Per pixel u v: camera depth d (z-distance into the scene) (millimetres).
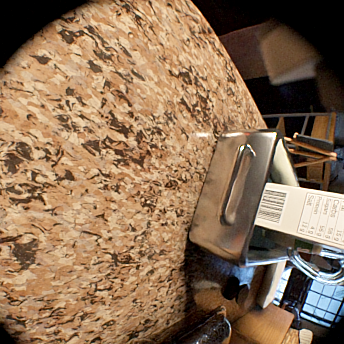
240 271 413
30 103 98
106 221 151
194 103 197
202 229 218
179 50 167
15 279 109
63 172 120
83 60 113
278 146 218
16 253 108
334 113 1457
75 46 107
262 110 2202
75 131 120
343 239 171
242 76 1778
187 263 248
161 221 196
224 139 229
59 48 100
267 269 602
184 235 231
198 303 297
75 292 142
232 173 173
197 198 235
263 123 344
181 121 188
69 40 103
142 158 163
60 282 132
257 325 497
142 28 136
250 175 196
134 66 139
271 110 2132
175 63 167
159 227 196
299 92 1681
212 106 220
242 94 267
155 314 222
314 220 195
